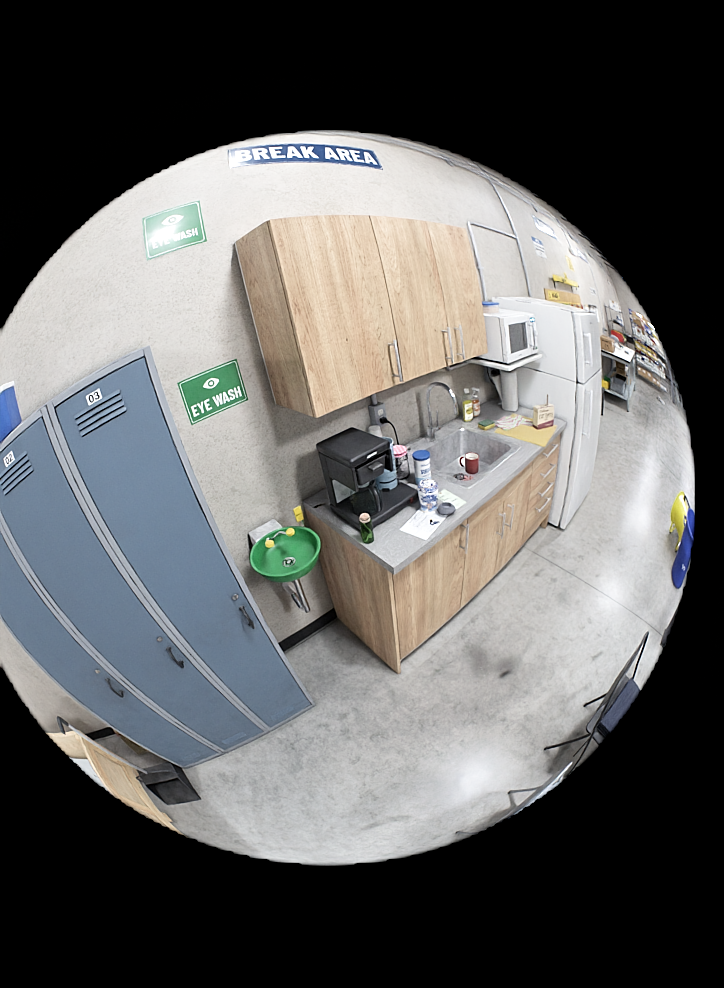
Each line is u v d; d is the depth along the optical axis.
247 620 1.191
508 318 1.489
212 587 1.060
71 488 0.709
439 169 1.266
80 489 0.720
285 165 0.919
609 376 4.430
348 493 1.542
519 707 1.372
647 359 4.239
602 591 1.745
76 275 0.728
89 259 0.726
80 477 0.711
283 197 1.035
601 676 1.248
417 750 1.357
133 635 0.943
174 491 0.884
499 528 1.787
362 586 1.594
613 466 2.766
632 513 2.170
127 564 0.866
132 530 0.846
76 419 0.656
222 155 0.701
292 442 1.577
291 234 0.879
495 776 1.054
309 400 1.198
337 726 1.579
